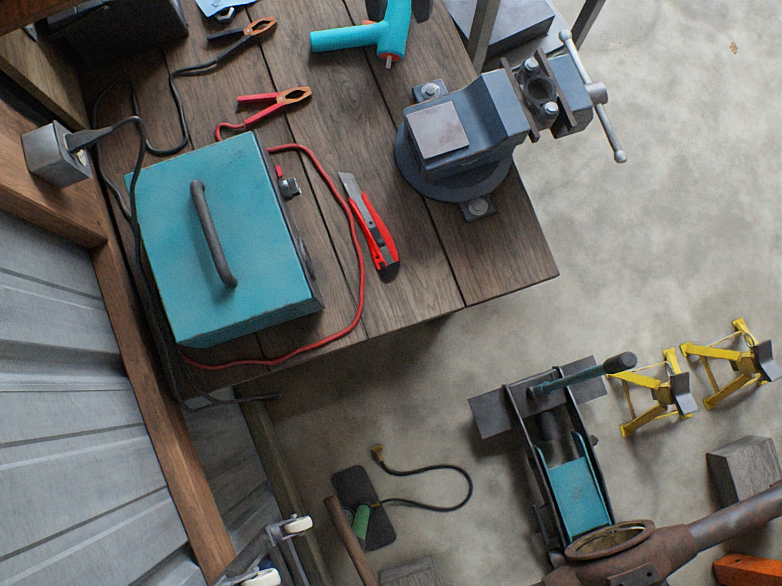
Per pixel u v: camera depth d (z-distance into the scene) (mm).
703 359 2037
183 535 1127
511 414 1987
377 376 2087
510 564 2023
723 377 2083
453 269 1213
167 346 1159
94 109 1240
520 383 1975
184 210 1057
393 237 1219
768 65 2197
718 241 2130
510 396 1953
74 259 1117
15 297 860
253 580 817
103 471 929
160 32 1213
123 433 1063
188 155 1066
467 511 2042
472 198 1211
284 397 2080
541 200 2144
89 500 852
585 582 1631
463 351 2094
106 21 1117
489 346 2096
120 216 1224
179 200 1058
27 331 862
